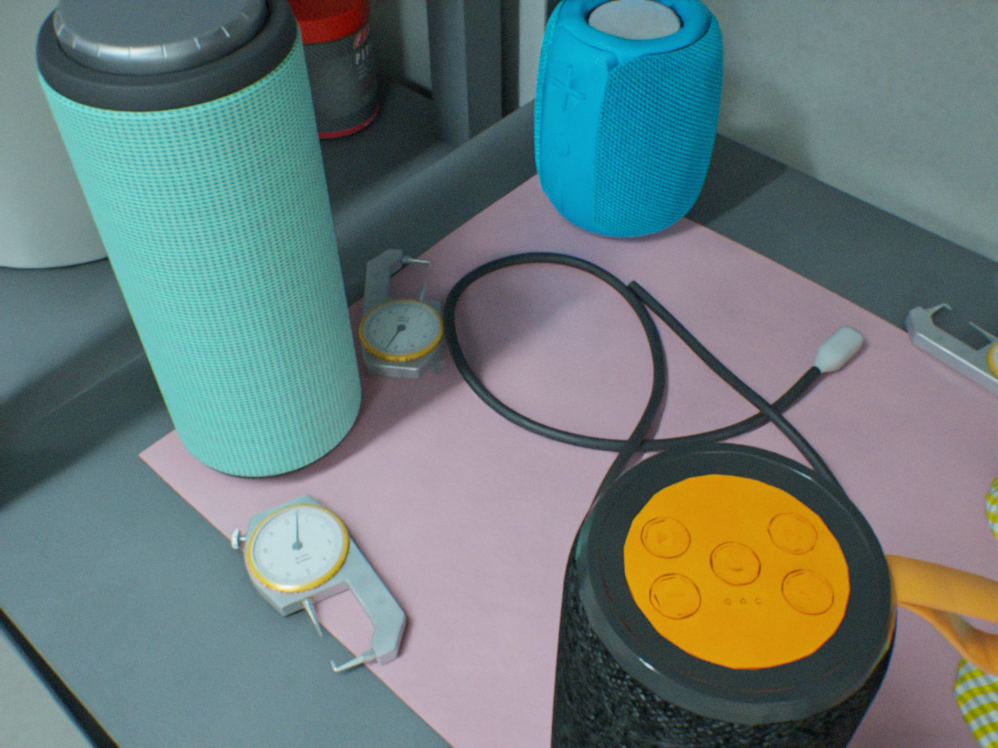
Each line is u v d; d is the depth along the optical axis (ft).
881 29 1.698
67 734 3.305
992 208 1.743
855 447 1.418
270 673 1.207
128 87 0.930
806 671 0.623
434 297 1.631
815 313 1.595
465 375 1.485
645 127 1.510
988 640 0.763
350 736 1.155
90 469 1.413
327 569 1.259
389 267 1.649
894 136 1.794
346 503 1.366
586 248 1.706
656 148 1.543
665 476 0.724
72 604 1.272
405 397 1.490
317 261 1.177
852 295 1.625
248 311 1.140
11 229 2.037
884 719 1.157
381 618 1.222
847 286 1.639
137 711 1.178
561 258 1.666
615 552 0.683
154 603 1.272
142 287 1.123
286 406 1.271
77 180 1.980
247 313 1.142
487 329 1.581
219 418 1.267
